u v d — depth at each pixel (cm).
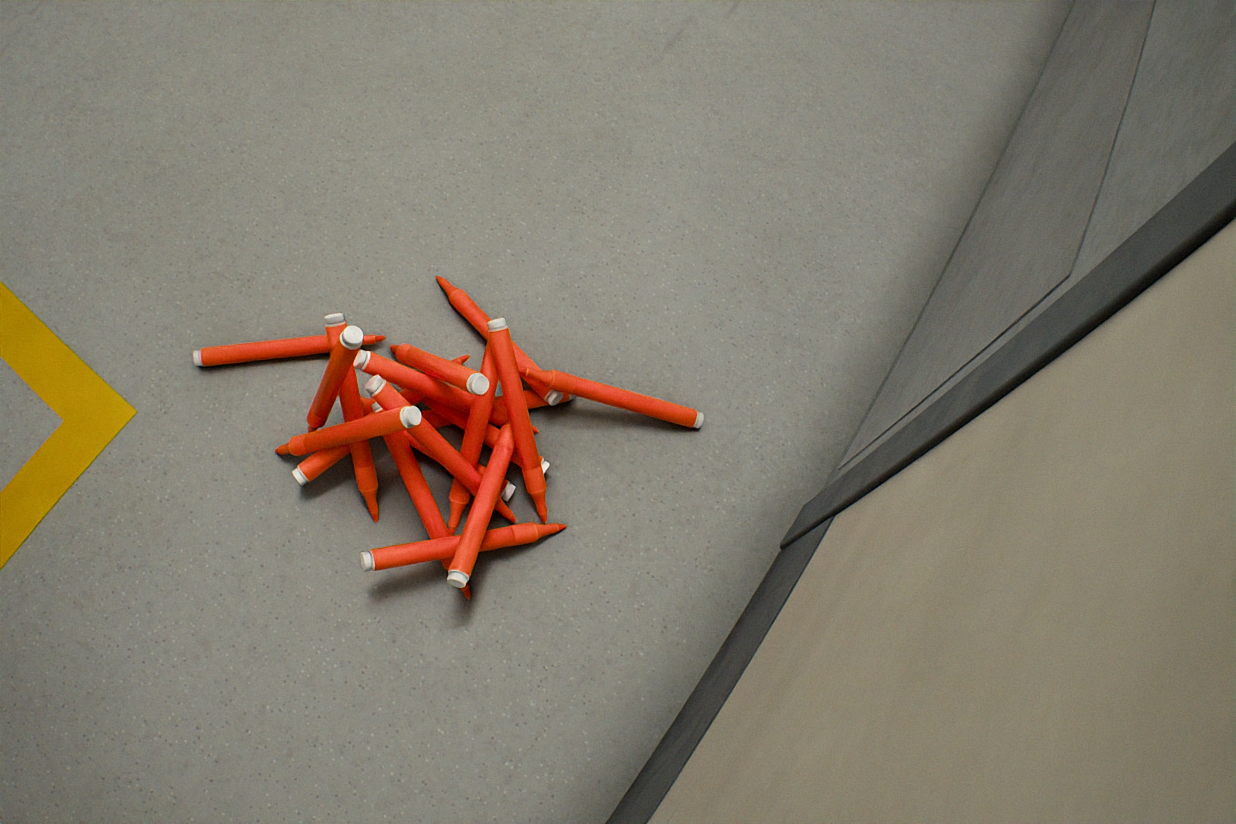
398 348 53.1
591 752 47.5
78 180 57.0
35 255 54.0
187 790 42.8
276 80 63.2
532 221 61.2
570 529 52.7
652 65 69.7
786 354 60.1
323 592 48.7
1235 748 9.4
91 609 45.7
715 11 74.0
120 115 59.8
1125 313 23.2
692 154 66.2
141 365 52.2
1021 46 81.1
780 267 63.1
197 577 47.7
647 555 52.8
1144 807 10.5
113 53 62.3
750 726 34.0
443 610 49.5
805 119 70.0
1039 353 28.0
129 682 44.5
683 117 67.7
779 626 41.3
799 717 29.0
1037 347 28.6
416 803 44.8
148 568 47.3
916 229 67.1
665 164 65.3
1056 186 41.7
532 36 69.0
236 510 49.7
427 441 47.2
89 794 41.5
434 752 46.1
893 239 66.2
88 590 46.1
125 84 61.1
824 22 76.1
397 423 44.3
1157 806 10.2
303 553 49.4
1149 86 34.1
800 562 45.9
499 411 52.4
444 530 49.3
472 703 47.6
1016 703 16.2
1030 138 59.7
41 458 48.6
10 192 55.7
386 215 59.6
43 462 48.5
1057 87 60.9
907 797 17.8
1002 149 73.3
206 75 62.5
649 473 54.9
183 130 60.1
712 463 55.9
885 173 69.1
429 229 59.6
